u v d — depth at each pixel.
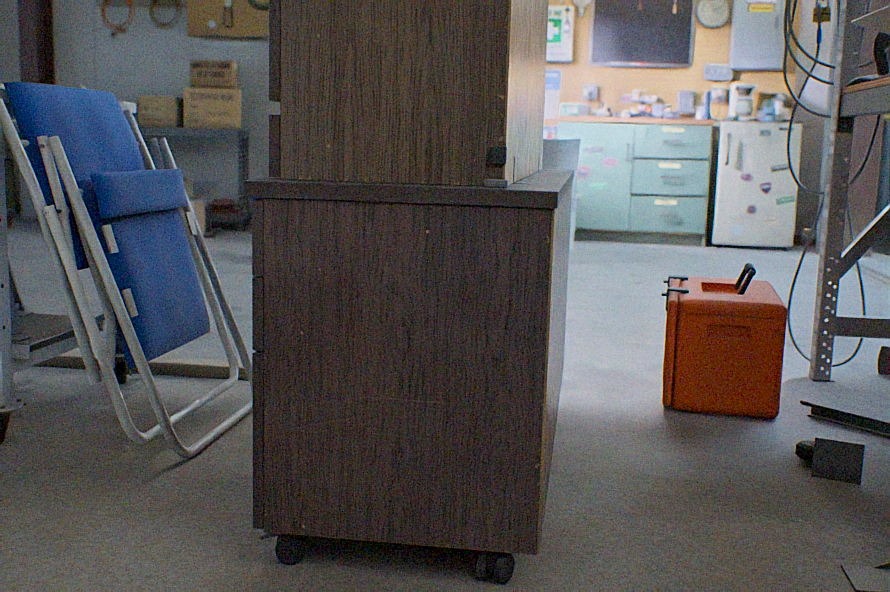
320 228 1.498
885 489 2.064
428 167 1.526
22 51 7.899
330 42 1.519
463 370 1.499
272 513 1.579
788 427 2.511
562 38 7.404
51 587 1.511
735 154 6.936
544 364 1.481
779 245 6.986
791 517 1.891
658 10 7.380
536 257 1.458
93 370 2.047
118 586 1.522
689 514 1.892
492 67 1.490
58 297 4.165
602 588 1.563
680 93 7.411
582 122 7.079
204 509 1.846
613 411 2.616
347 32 1.513
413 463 1.533
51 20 8.087
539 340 1.476
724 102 7.424
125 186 2.159
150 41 8.032
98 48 8.105
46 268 5.037
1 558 1.608
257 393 1.554
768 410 2.572
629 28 7.429
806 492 2.033
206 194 8.164
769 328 2.542
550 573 1.613
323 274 1.508
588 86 7.486
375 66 1.515
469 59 1.493
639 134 7.035
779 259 6.456
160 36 8.014
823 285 2.990
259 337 1.540
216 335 3.465
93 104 2.320
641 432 2.430
